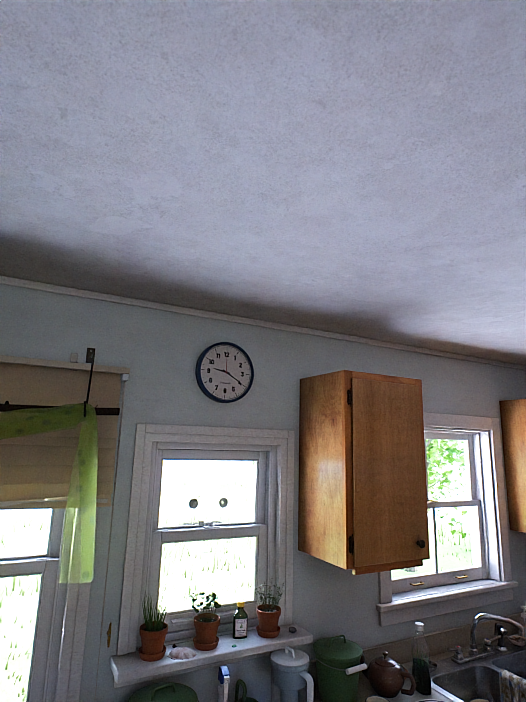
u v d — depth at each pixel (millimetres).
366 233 1139
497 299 1606
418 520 1769
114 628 1501
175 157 857
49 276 1510
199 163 874
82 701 1423
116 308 1690
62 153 855
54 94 709
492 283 1454
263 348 1960
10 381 1448
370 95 692
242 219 1087
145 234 1181
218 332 1871
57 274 1489
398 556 1692
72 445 1471
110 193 989
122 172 910
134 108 734
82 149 842
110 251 1294
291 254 1278
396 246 1208
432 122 745
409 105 710
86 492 1465
